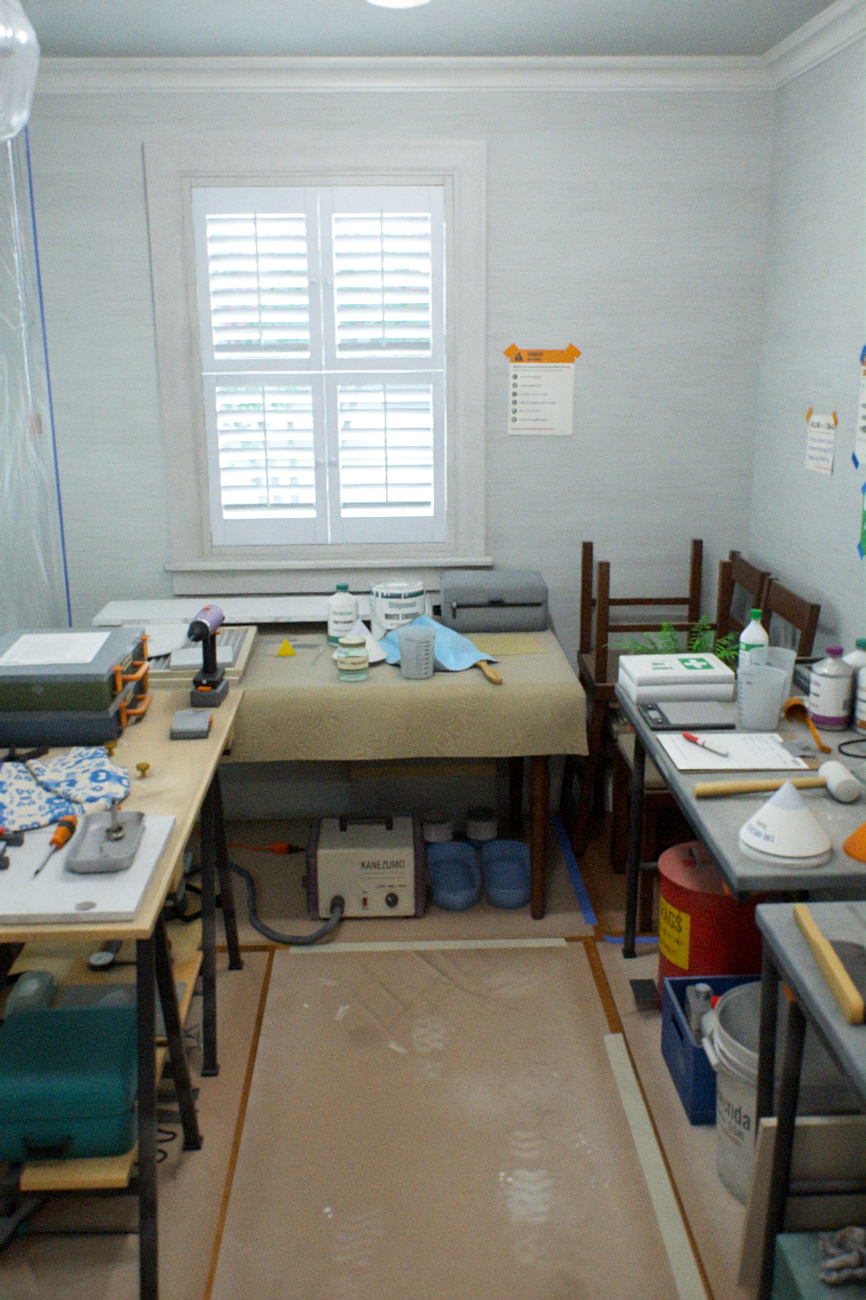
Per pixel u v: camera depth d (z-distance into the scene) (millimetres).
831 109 3266
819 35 3244
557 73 3667
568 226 3809
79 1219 2362
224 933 3471
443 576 3908
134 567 4040
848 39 3108
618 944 3388
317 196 3764
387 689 3245
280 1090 2755
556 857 3945
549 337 3896
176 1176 2479
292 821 4253
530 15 3126
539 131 3733
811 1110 2216
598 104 3719
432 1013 3057
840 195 3213
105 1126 2108
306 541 4045
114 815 2147
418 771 4122
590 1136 2589
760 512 3964
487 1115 2661
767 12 3119
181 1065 2422
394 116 3706
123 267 3791
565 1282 2195
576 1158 2521
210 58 3576
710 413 3978
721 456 4017
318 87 3666
